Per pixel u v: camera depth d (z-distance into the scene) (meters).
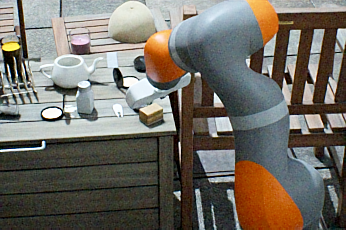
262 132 1.808
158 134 2.462
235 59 1.772
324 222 2.892
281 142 1.818
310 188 1.850
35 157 2.463
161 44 2.118
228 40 1.758
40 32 4.284
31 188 2.516
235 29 1.761
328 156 3.254
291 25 2.390
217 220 2.914
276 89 1.831
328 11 2.362
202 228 2.876
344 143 2.724
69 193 2.539
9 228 2.581
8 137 2.436
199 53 1.770
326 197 3.020
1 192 2.512
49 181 2.510
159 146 2.483
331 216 2.920
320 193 1.876
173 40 1.988
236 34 1.761
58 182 2.515
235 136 1.858
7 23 3.316
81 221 2.596
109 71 2.790
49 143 2.452
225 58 1.764
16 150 2.383
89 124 2.496
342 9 2.368
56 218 2.581
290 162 1.892
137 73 2.776
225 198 3.027
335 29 2.414
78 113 2.553
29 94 2.659
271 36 1.818
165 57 2.112
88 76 2.696
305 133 2.704
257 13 1.788
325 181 3.108
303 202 1.828
